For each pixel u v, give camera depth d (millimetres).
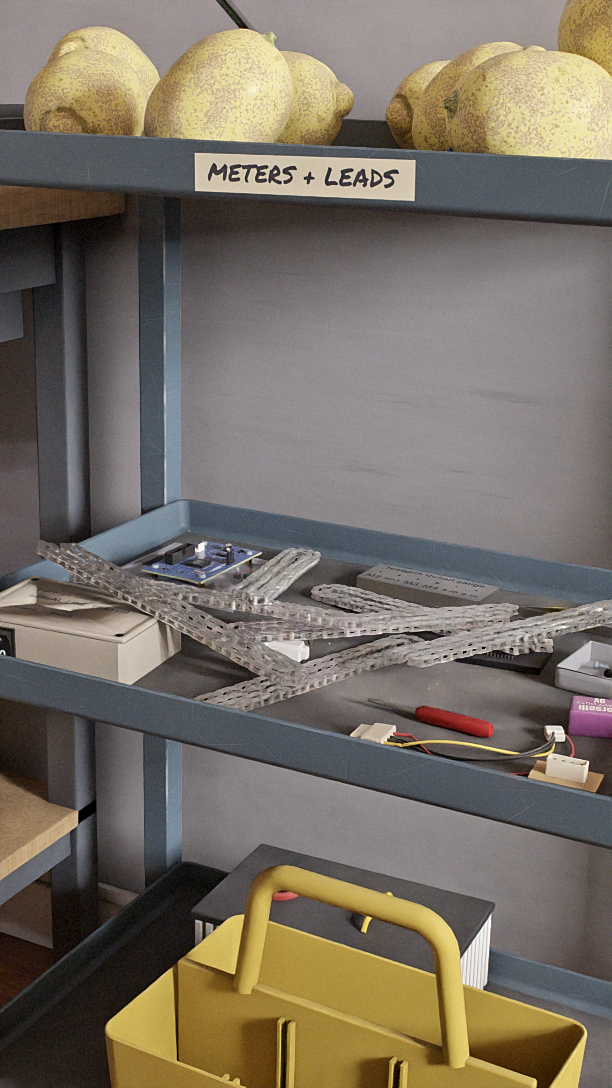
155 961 1347
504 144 750
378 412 1289
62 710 977
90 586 1102
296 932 1206
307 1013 1095
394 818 1387
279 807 1444
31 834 1438
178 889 1459
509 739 950
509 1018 1126
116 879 1564
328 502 1334
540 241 1187
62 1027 1252
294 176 805
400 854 1394
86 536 1427
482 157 756
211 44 835
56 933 1542
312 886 1059
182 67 837
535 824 839
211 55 829
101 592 1090
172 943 1375
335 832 1422
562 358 1203
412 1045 1055
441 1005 1029
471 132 757
